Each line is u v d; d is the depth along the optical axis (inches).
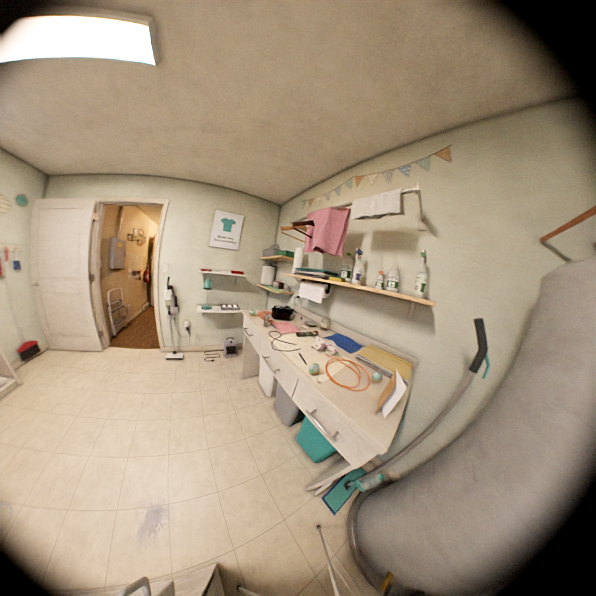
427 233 15.62
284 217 68.73
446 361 11.35
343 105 10.54
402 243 21.24
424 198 14.26
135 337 56.26
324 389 15.25
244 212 63.49
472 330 8.03
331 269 41.73
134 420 17.98
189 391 38.61
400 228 21.10
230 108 14.04
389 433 6.80
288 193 57.42
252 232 68.56
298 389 19.88
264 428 30.81
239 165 38.19
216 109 13.72
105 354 33.18
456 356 9.84
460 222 8.98
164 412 25.86
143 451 11.84
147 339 59.61
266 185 52.35
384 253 25.72
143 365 40.64
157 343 60.07
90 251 26.58
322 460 19.58
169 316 51.20
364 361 21.43
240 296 73.45
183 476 10.90
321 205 44.29
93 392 16.09
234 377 53.62
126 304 65.80
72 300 21.96
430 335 15.38
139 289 86.97
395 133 11.58
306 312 50.02
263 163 36.91
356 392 14.08
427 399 12.31
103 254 37.58
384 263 25.92
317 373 18.82
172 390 35.82
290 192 56.19
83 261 23.94
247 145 27.78
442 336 13.10
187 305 59.63
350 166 29.47
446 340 12.23
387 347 23.03
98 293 34.09
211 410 33.65
